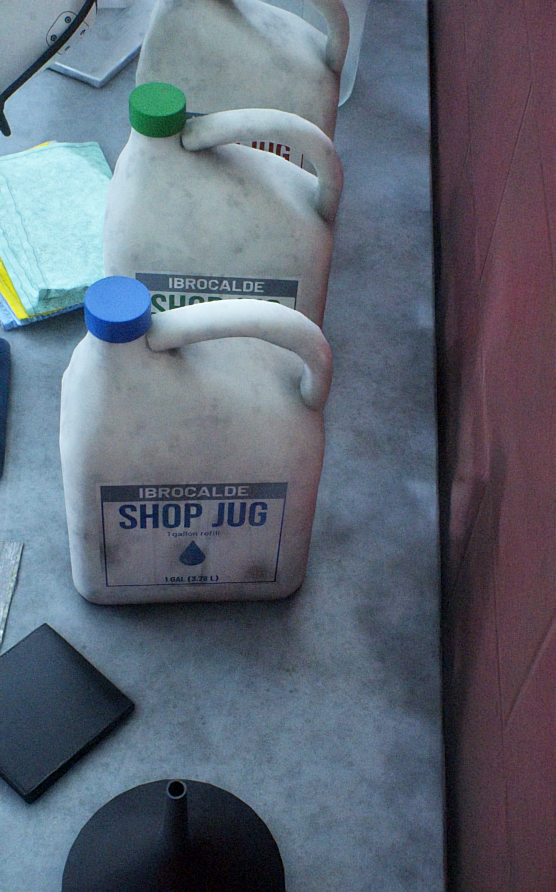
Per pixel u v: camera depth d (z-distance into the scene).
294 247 1.008
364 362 1.202
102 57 1.452
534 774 0.716
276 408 0.873
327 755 0.947
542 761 0.701
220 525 0.932
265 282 1.030
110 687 0.956
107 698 0.949
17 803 0.905
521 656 0.777
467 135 1.221
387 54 1.523
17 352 1.175
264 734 0.954
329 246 1.023
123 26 1.494
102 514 0.909
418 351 1.217
